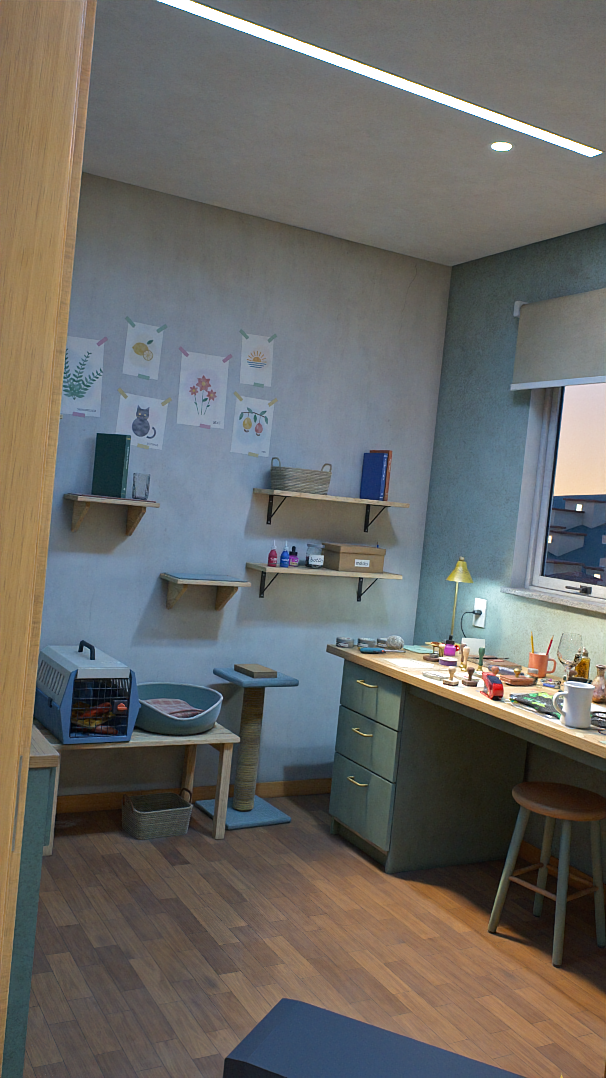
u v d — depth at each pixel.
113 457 3.563
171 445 3.811
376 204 3.566
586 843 3.436
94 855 3.323
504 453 3.983
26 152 0.637
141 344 3.718
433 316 4.375
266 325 3.971
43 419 0.656
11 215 0.635
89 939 2.715
